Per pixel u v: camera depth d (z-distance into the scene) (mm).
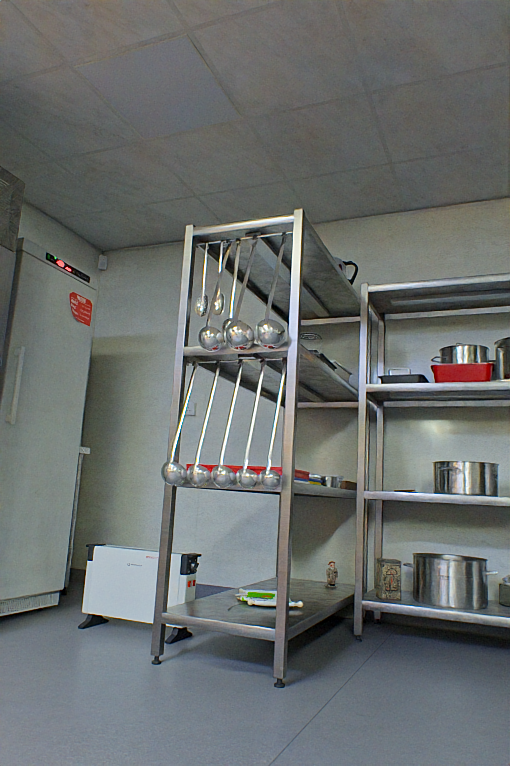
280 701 1917
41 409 3021
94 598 2810
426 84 2608
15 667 2115
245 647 2584
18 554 2855
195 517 3867
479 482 2836
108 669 2154
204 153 3230
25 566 2895
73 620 2920
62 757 1431
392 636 2969
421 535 3311
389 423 3505
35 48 2526
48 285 3090
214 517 3817
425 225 3663
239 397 3920
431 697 2045
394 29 2317
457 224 3586
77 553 4165
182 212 3920
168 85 2699
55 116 2982
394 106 2763
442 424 3387
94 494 4209
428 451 3387
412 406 3441
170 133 3058
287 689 2042
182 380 2467
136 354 4312
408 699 2009
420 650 2710
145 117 2939
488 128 2883
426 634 3062
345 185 3474
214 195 3675
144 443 4134
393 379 3120
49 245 4079
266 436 3790
